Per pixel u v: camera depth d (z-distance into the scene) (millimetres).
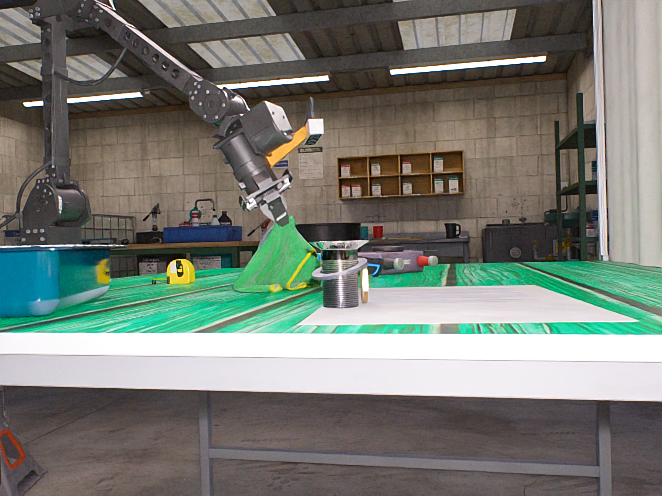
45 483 2251
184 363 523
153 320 608
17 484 2249
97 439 2757
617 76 1622
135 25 5253
